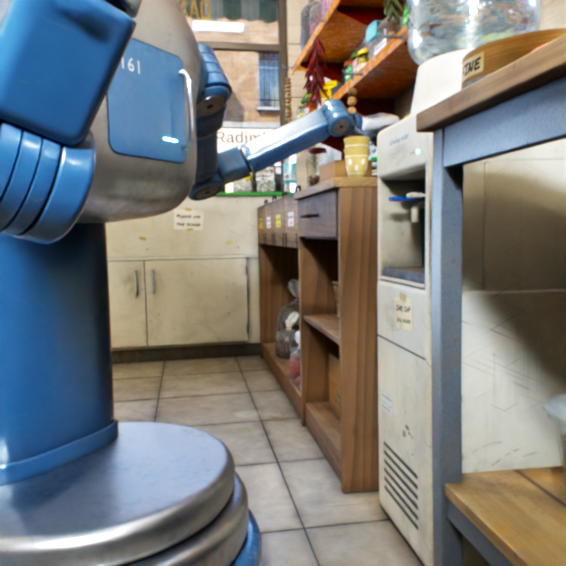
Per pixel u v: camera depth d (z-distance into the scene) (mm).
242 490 1126
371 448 1568
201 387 2667
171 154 996
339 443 1690
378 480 1579
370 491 1579
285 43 3718
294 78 3687
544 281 1168
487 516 799
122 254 3111
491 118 723
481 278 1146
